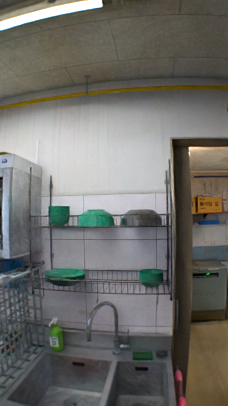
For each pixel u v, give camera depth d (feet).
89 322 3.330
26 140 4.498
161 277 3.548
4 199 3.312
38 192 4.256
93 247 4.213
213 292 10.653
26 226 3.786
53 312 4.256
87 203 4.265
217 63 3.589
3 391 2.529
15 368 3.128
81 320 4.178
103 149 4.276
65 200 4.323
